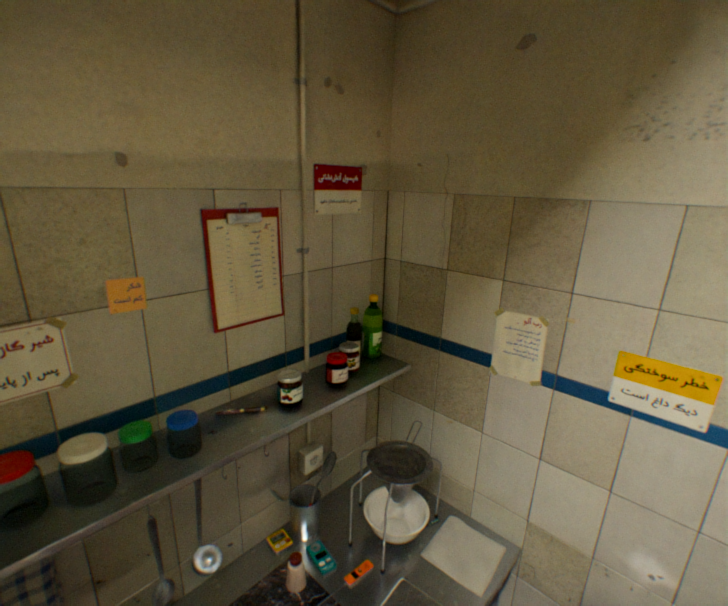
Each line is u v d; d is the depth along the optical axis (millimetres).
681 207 911
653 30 881
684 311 946
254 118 1020
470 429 1433
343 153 1264
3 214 716
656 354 1002
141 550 1065
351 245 1386
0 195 708
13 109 694
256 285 1126
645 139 929
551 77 1032
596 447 1148
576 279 1092
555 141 1057
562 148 1049
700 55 839
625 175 969
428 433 1572
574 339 1128
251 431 1023
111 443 945
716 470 968
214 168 974
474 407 1401
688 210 903
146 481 845
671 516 1054
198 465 897
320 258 1294
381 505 1501
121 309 893
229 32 927
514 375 1273
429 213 1363
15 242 736
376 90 1305
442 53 1216
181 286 982
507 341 1266
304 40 1053
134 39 797
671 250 939
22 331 773
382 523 1467
